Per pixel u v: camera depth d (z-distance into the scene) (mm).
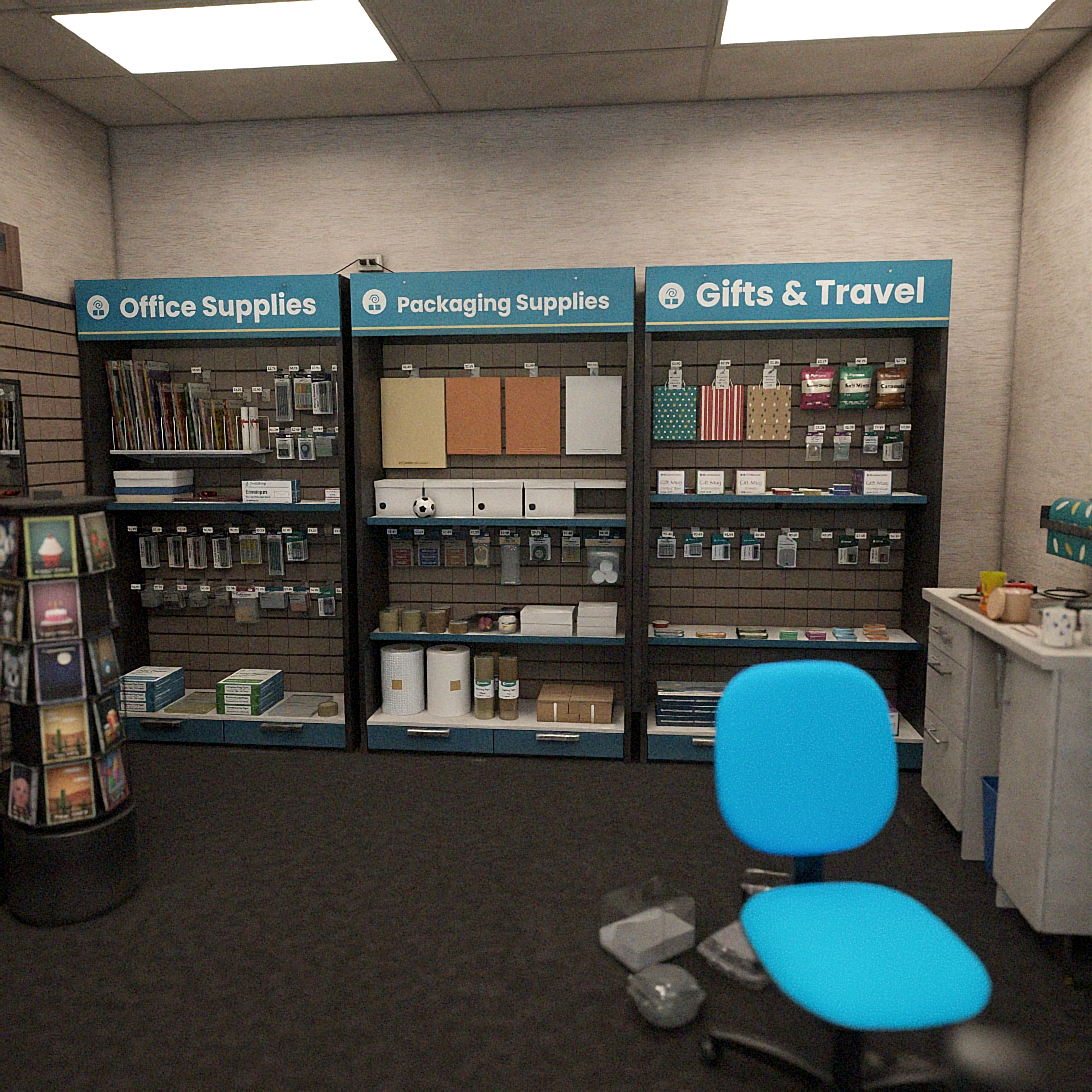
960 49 3561
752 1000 2377
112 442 4387
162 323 4100
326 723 4233
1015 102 3969
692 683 4265
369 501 4210
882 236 4099
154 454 4594
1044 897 2510
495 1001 2377
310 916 2798
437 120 4254
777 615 4348
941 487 3805
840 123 4059
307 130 4327
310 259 4404
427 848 3252
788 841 2096
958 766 3145
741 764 2102
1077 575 3469
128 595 4537
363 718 4194
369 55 3590
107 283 4105
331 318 4010
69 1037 2241
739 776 2099
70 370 4130
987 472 4177
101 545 2787
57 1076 2106
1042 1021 2288
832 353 4167
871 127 4047
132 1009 2349
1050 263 3727
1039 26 3354
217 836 3355
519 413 4316
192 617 4687
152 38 3426
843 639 4048
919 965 1751
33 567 2626
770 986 2437
